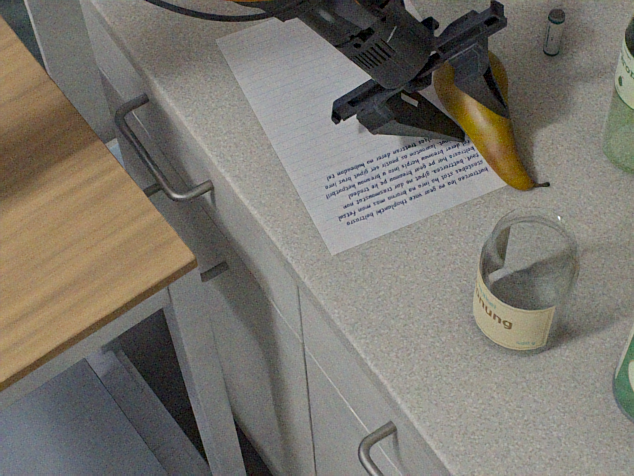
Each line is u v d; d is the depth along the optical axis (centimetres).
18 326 101.5
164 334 196.3
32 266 104.6
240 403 165.6
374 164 101.7
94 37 129.4
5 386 99.8
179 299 107.6
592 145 101.9
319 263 96.8
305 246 97.7
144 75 109.1
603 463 86.9
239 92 106.3
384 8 88.6
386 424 101.3
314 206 99.7
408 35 91.4
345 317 94.2
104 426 160.8
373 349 92.6
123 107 120.1
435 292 95.0
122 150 148.0
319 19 88.9
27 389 102.6
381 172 101.2
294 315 112.8
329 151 102.5
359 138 103.1
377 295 95.1
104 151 110.8
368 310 94.4
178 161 123.2
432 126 99.1
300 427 137.2
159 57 108.9
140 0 112.8
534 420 88.9
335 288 95.6
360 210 99.3
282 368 129.5
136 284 103.2
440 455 87.9
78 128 112.4
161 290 105.0
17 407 162.7
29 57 117.3
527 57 107.3
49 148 111.3
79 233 106.2
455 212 98.9
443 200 99.5
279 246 98.0
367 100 97.9
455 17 110.1
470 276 95.6
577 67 106.5
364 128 103.7
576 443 87.8
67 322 101.5
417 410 89.8
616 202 98.8
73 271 104.1
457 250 97.0
